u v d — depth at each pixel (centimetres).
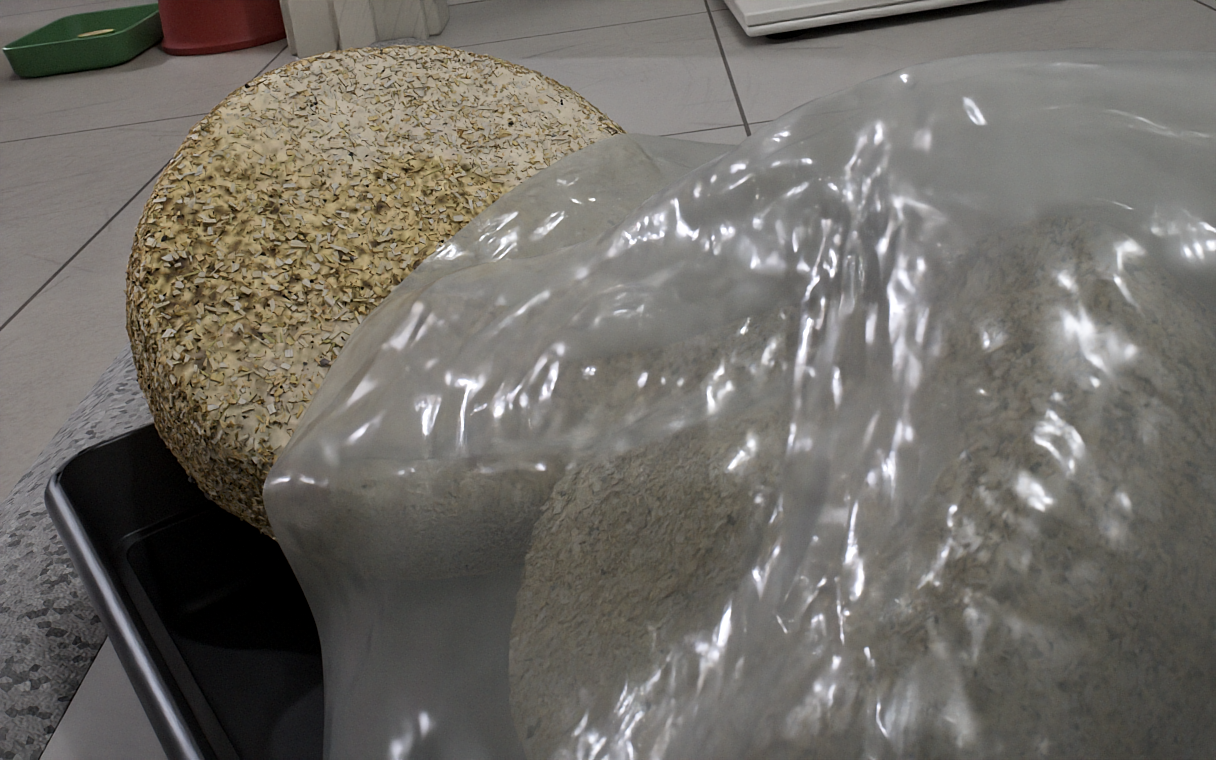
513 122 42.3
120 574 35.2
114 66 117.5
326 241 37.9
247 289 36.2
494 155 41.2
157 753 33.0
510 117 42.5
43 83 114.8
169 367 34.5
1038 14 89.6
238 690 33.7
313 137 40.2
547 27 107.7
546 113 42.9
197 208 37.6
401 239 38.5
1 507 45.4
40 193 82.2
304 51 109.4
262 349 35.2
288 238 37.6
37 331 60.6
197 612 37.1
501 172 40.8
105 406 50.3
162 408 35.2
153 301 35.5
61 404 52.9
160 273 36.0
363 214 38.7
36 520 43.0
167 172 38.4
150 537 36.9
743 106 78.8
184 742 25.1
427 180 40.1
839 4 91.1
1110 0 90.5
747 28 91.3
